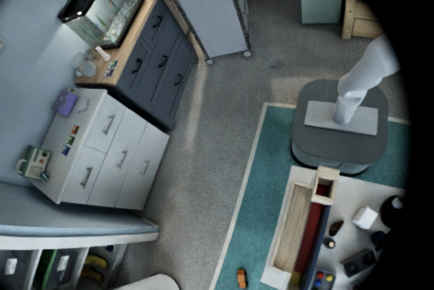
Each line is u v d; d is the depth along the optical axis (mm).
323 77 1378
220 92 1750
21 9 1059
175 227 1524
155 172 1764
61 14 1122
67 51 1367
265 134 1442
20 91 1170
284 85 1501
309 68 1449
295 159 1271
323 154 971
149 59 1432
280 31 1674
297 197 784
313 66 1439
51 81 1319
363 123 913
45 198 1226
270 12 1792
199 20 1455
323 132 1003
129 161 1462
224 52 1734
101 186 1293
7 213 789
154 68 1502
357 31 1271
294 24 1631
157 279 1301
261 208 1291
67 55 1373
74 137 1155
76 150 1107
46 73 1281
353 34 1313
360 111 936
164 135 1755
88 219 1165
